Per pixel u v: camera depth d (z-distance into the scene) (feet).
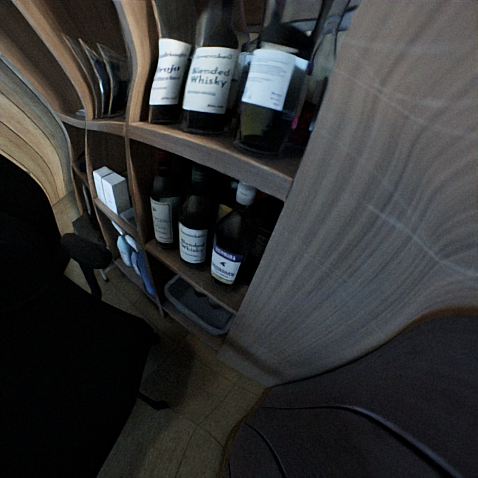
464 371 0.398
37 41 1.541
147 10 0.594
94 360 0.989
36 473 0.721
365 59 0.307
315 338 1.072
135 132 0.938
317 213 0.671
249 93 0.617
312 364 1.283
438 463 0.402
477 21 0.261
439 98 0.289
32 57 1.538
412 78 0.291
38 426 0.776
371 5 0.283
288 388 1.573
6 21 1.469
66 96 1.708
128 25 0.569
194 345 2.691
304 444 0.658
